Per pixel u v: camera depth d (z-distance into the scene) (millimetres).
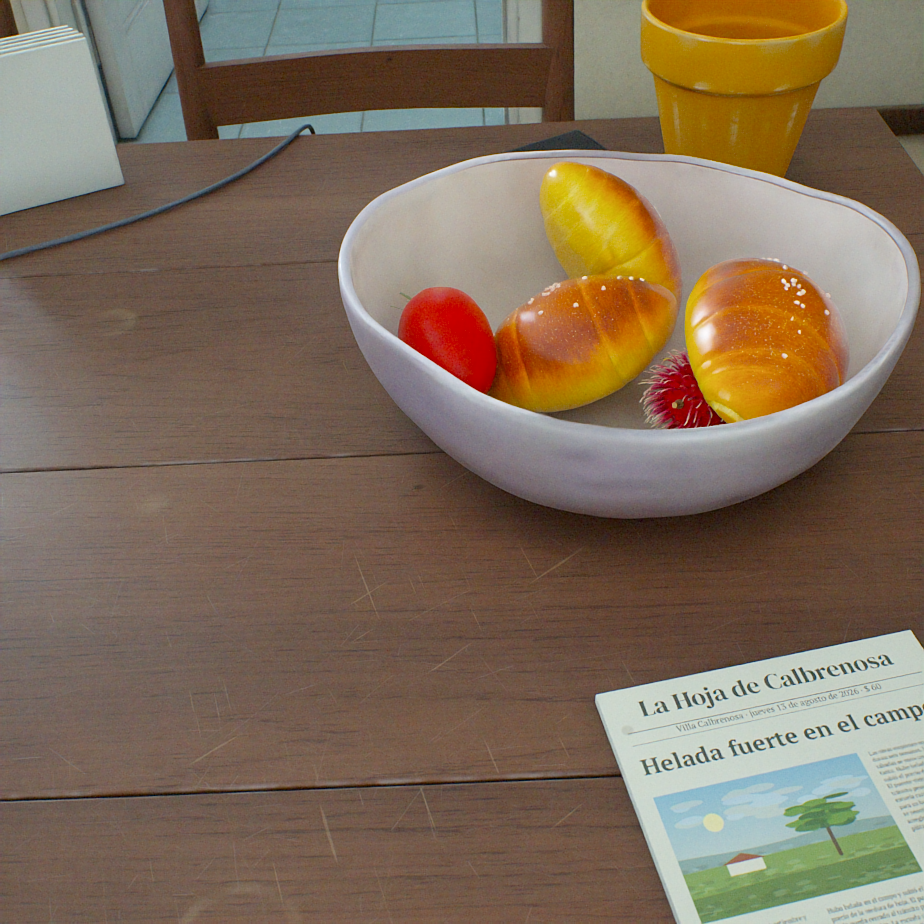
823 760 456
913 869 419
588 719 484
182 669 515
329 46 3123
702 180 683
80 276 785
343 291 564
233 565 564
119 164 879
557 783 461
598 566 552
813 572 543
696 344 533
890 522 566
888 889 413
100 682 511
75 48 813
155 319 739
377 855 440
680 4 826
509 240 705
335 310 737
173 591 552
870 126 910
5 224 848
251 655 519
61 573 565
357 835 447
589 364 578
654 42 764
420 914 421
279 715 493
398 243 652
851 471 596
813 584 537
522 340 594
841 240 627
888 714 472
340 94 1106
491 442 512
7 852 448
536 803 454
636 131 921
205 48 3155
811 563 547
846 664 492
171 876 437
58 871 440
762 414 512
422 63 1088
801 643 510
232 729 488
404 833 447
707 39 729
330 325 724
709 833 434
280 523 586
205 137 1105
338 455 626
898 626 515
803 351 512
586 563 554
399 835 446
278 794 463
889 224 588
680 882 419
